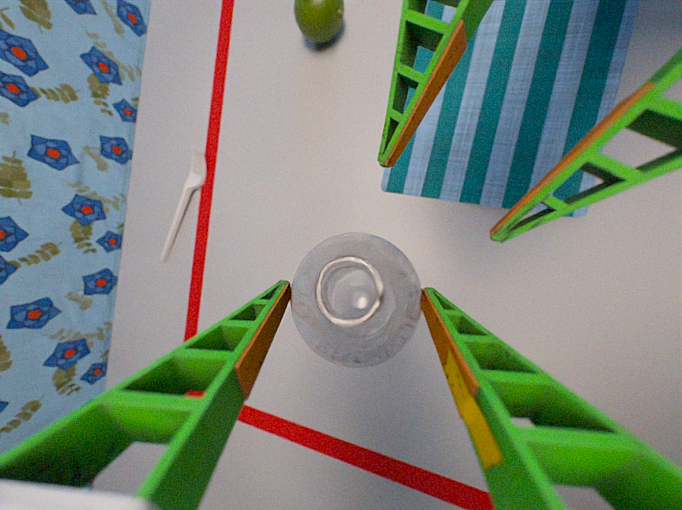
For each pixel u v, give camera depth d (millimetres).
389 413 273
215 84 374
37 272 331
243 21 362
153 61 420
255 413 327
